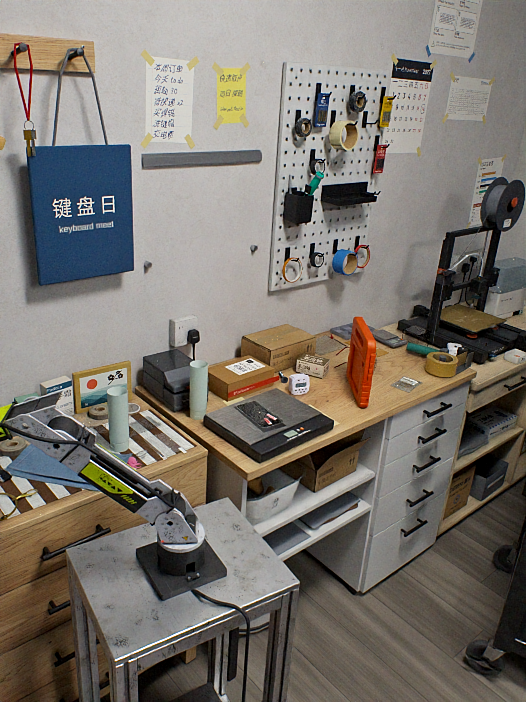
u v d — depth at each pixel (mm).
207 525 1375
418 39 2207
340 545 2230
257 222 2015
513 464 2820
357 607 2188
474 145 2664
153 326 1889
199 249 1901
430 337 2493
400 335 2587
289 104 1905
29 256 1561
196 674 1907
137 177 1680
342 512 2001
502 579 2355
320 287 2331
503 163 2867
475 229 2423
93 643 1372
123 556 1273
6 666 1423
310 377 2037
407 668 1971
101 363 1813
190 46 1647
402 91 2247
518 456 2799
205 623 1135
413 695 1885
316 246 2207
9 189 1473
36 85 1431
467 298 3088
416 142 2401
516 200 2376
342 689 1890
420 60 2253
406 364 2176
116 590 1189
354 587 2223
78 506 1395
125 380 1790
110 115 1570
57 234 1529
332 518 1983
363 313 2566
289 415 1728
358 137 2034
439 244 2755
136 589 1195
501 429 2672
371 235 2421
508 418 2703
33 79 1422
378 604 2206
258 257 2072
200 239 1890
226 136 1821
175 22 1596
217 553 1297
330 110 2024
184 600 1177
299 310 2299
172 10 1580
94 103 1533
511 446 2807
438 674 1958
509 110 2745
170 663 1937
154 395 1848
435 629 2120
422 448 2115
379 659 1996
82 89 1502
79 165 1505
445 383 2055
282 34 1824
